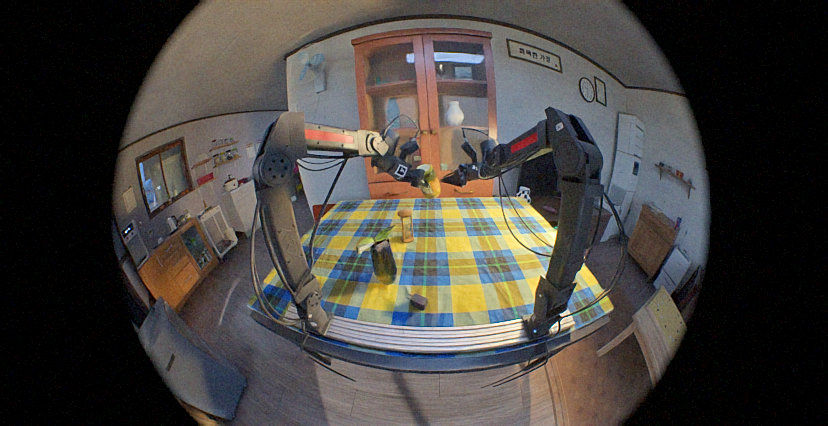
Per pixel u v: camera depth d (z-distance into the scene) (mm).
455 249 606
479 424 335
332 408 431
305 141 226
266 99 1870
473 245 616
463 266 526
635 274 654
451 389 564
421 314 386
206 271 1086
